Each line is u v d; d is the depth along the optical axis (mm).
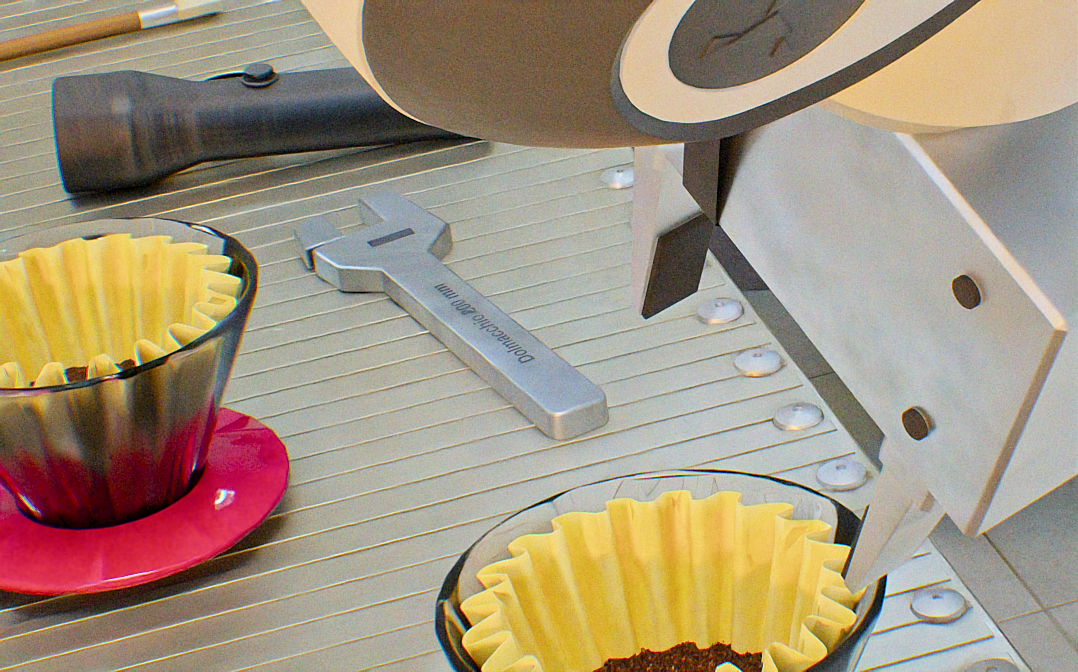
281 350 1100
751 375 1049
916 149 531
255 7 1399
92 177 1214
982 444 557
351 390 1066
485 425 1037
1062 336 518
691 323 1087
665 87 390
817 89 410
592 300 1110
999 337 534
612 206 1178
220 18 1392
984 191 527
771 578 818
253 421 1029
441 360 1081
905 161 534
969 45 482
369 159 1237
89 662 931
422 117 398
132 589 966
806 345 2707
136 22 1378
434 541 974
